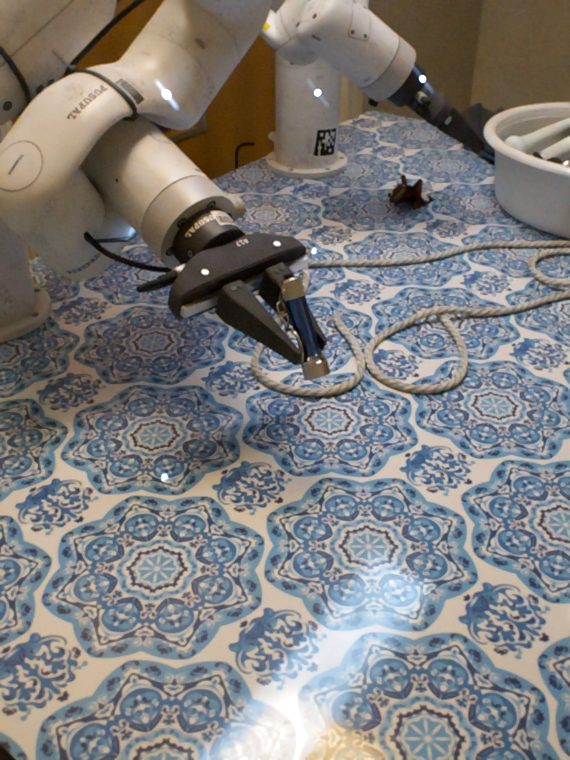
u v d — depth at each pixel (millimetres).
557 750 451
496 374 764
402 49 930
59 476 644
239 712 472
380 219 1065
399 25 1869
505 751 451
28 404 724
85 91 622
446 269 945
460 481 639
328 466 654
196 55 681
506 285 913
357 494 627
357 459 662
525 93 2192
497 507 615
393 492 629
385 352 796
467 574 559
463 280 922
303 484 636
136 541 585
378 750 452
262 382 748
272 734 460
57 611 532
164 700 478
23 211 607
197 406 722
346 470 650
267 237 644
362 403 726
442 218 1069
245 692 483
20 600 540
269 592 546
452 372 767
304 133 1161
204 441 681
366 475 645
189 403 725
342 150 1293
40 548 579
